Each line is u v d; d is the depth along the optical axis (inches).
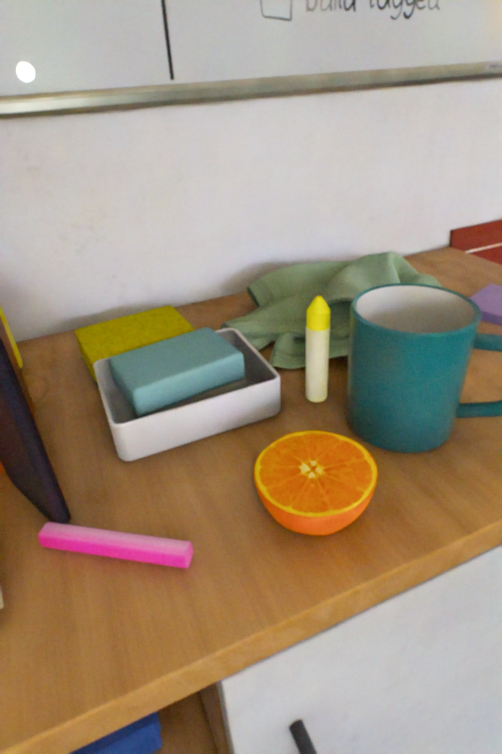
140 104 17.51
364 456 11.13
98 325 18.14
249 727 10.79
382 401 12.19
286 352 17.29
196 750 18.26
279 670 10.03
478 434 13.45
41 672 8.65
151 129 18.70
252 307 21.64
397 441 12.65
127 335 17.22
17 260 19.05
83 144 18.02
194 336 15.14
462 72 22.03
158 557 10.21
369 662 11.74
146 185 19.62
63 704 8.19
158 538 10.48
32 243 18.97
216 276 22.87
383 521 11.08
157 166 19.44
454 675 14.96
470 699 17.04
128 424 12.59
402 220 25.65
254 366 15.82
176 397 13.48
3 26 15.11
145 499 12.09
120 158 18.75
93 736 8.40
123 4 16.04
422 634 12.24
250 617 9.31
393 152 23.45
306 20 18.52
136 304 21.94
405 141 23.42
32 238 18.88
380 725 14.43
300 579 9.94
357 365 12.41
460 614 12.63
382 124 22.50
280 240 23.30
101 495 12.29
